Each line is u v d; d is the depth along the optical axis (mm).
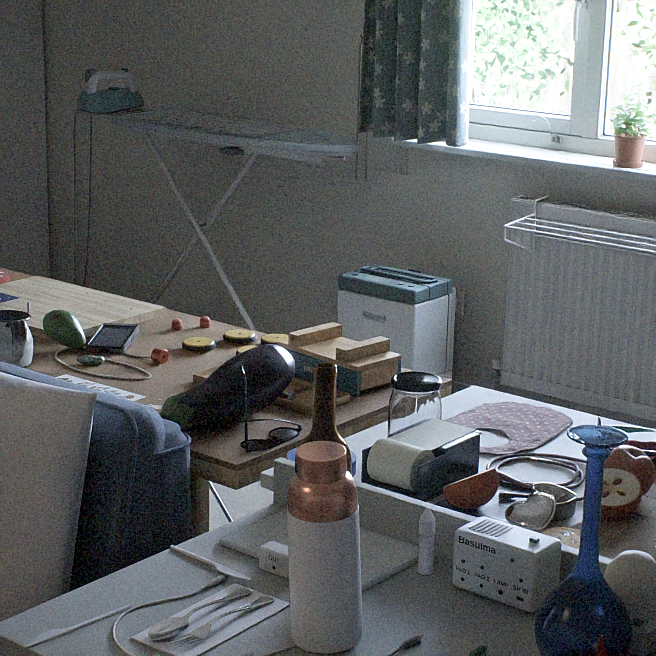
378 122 4921
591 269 4605
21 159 6063
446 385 2965
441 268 5068
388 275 4774
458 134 4768
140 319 3324
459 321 5065
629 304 4548
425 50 4749
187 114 5395
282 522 2257
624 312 4569
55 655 1874
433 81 4799
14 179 6054
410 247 5131
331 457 1824
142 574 2101
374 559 2138
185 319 3354
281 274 5517
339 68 5166
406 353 4682
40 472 2351
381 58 4868
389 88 4914
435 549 2172
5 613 2389
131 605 2009
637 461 2365
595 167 4578
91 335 3218
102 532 2419
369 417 2782
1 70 5904
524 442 2632
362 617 1990
